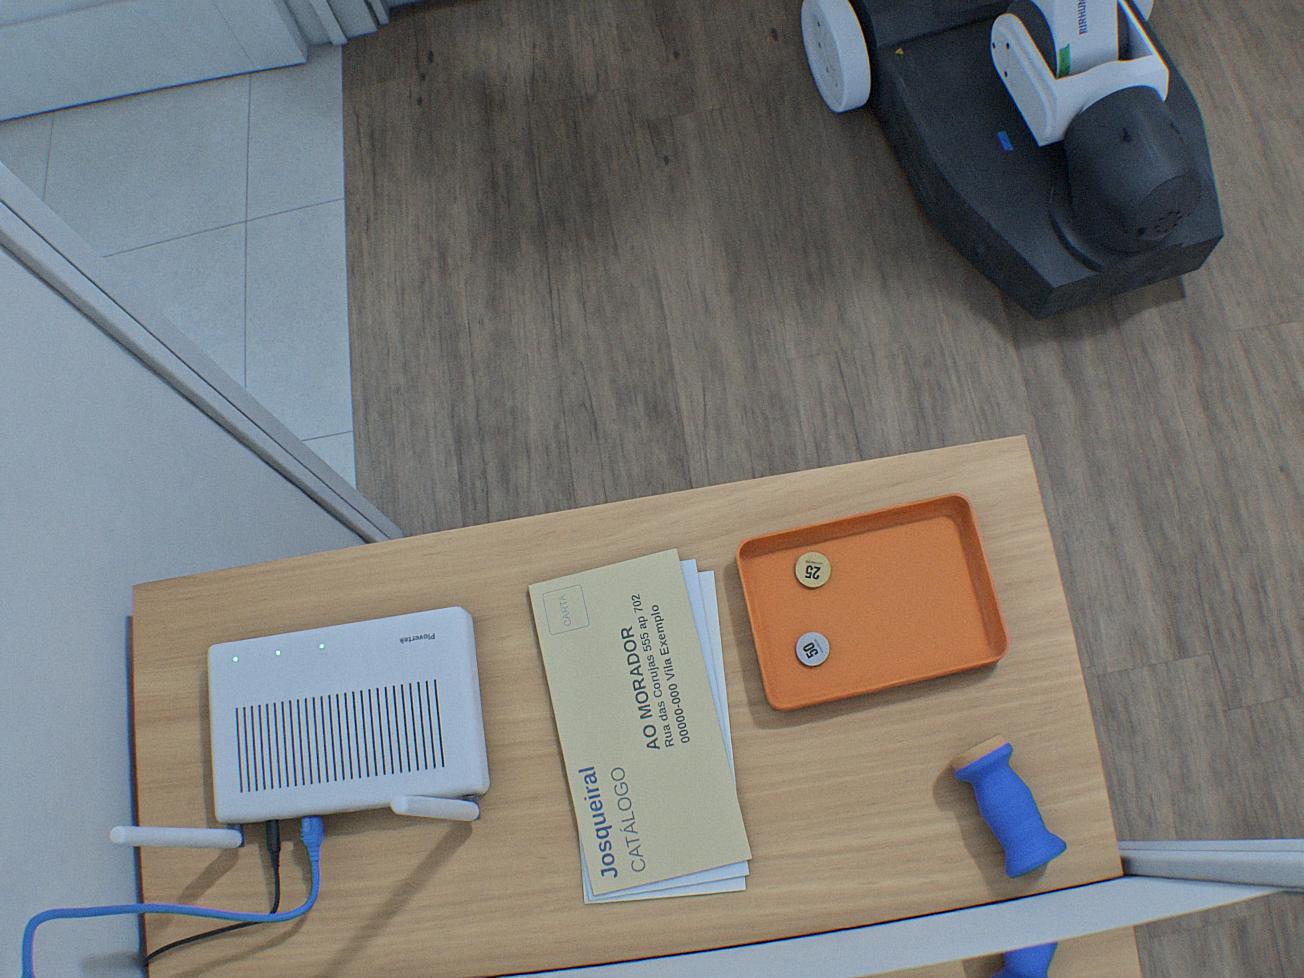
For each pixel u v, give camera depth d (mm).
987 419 1601
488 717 746
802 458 1614
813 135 1767
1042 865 681
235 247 1826
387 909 717
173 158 1900
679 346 1684
